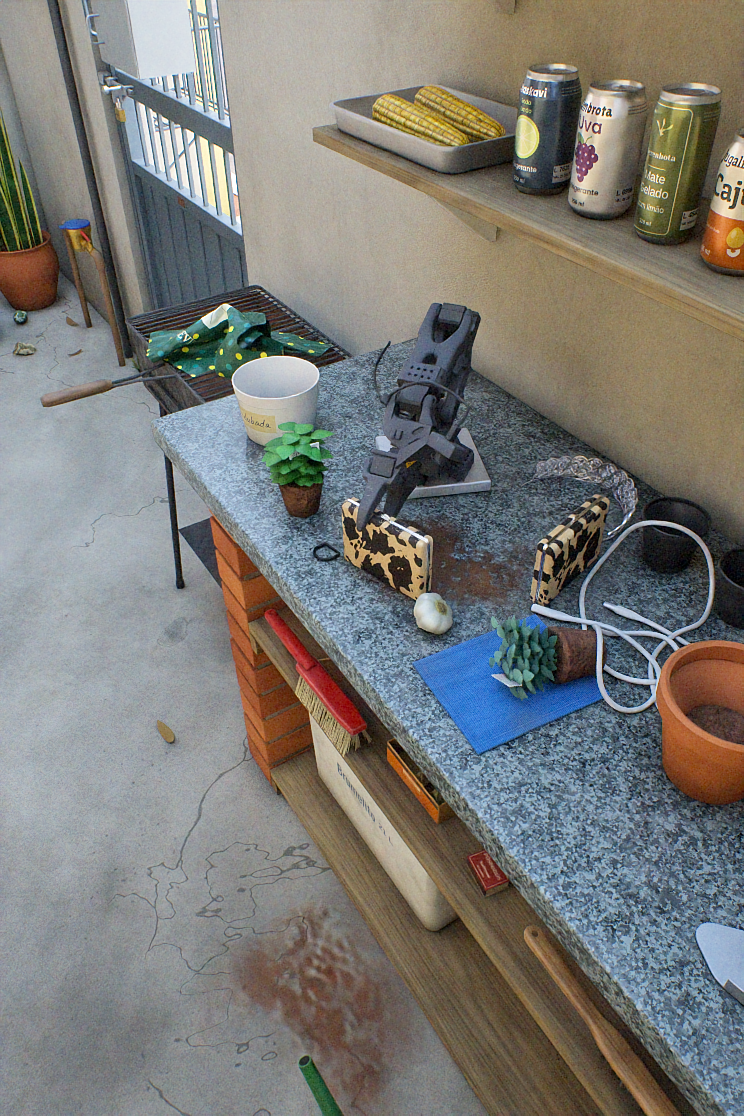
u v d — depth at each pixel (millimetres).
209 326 1638
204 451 1267
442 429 1078
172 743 1921
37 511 2587
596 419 1232
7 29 3258
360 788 1526
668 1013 660
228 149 2039
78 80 2734
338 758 1576
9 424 2970
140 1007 1492
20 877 1681
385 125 1071
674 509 1056
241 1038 1451
